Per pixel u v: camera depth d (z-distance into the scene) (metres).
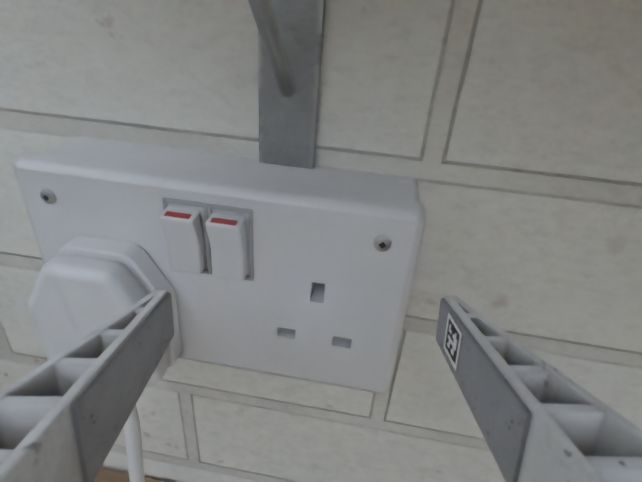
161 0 0.148
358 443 0.250
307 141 0.160
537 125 0.148
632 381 0.196
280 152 0.164
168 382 0.251
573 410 0.083
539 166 0.155
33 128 0.181
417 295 0.192
